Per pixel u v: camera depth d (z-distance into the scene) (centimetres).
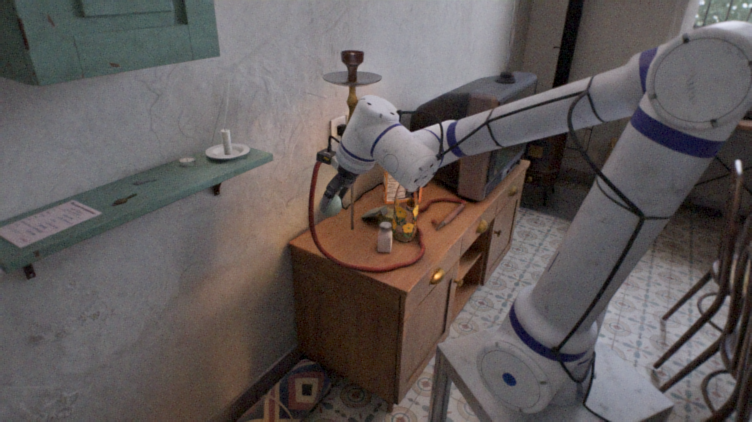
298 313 170.6
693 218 307.7
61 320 97.5
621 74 73.0
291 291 168.7
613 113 75.6
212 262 131.1
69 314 98.7
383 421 162.5
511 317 85.1
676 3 280.2
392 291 135.9
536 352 80.2
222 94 118.2
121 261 106.2
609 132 330.9
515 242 275.7
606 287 66.9
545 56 336.5
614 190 62.5
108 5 73.4
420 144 96.7
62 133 87.8
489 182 184.0
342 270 145.3
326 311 160.2
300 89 143.2
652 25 291.7
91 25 72.6
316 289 158.7
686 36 51.3
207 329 136.6
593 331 80.3
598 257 68.5
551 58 334.6
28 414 96.3
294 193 154.7
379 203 183.9
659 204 61.2
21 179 83.8
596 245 68.1
